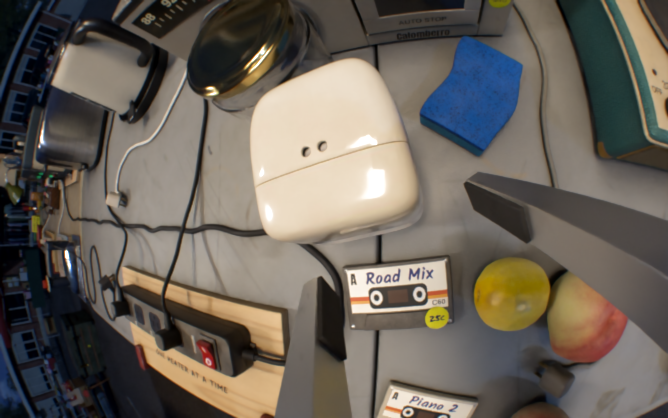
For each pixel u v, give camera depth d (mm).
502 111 176
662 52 63
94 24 169
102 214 433
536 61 184
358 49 242
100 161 448
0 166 534
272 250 270
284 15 111
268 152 122
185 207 317
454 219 215
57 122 302
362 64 112
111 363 1959
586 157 171
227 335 236
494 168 203
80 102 355
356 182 108
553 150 184
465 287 210
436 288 209
